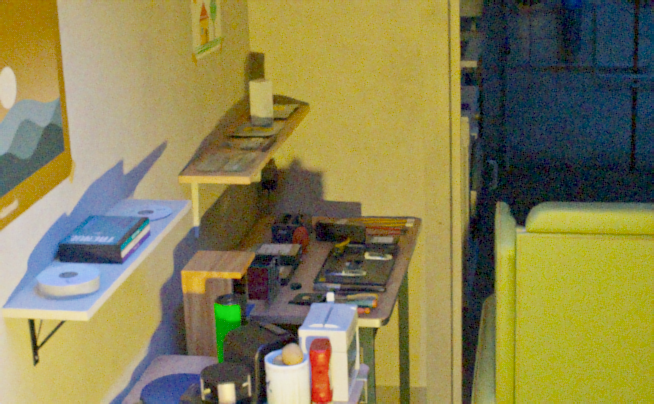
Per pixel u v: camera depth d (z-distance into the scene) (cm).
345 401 301.4
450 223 432.6
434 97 419.5
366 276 379.8
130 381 313.9
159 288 335.6
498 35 734.7
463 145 524.1
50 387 264.0
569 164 750.2
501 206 321.4
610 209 301.0
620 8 717.7
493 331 358.7
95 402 290.1
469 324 533.1
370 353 357.6
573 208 302.7
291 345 282.9
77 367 279.0
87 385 285.0
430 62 416.2
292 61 424.6
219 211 392.6
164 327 340.3
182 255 355.4
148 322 327.1
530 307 313.3
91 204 285.9
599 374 317.2
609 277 306.4
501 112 748.1
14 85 243.3
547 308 312.5
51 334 253.2
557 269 308.0
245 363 300.4
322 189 436.3
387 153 428.5
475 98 557.8
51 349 264.4
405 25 414.3
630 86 730.0
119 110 302.6
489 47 737.8
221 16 389.9
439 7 410.2
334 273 380.7
